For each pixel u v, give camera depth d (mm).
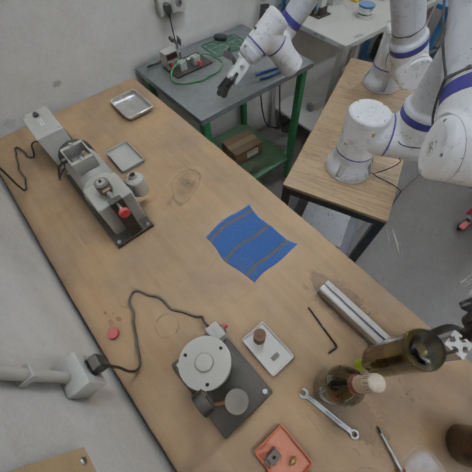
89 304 816
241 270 869
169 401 696
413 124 896
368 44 2614
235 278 857
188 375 582
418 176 2255
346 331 781
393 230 2002
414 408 688
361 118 940
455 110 399
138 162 1073
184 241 919
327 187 1157
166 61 1359
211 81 1360
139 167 1079
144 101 1266
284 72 1206
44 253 926
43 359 494
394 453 643
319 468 630
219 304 818
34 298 630
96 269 870
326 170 1203
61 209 983
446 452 643
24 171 1073
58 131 972
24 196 1012
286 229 943
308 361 743
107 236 928
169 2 1286
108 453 468
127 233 920
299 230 941
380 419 677
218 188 1028
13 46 1058
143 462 549
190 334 776
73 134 1175
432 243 1951
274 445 649
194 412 684
